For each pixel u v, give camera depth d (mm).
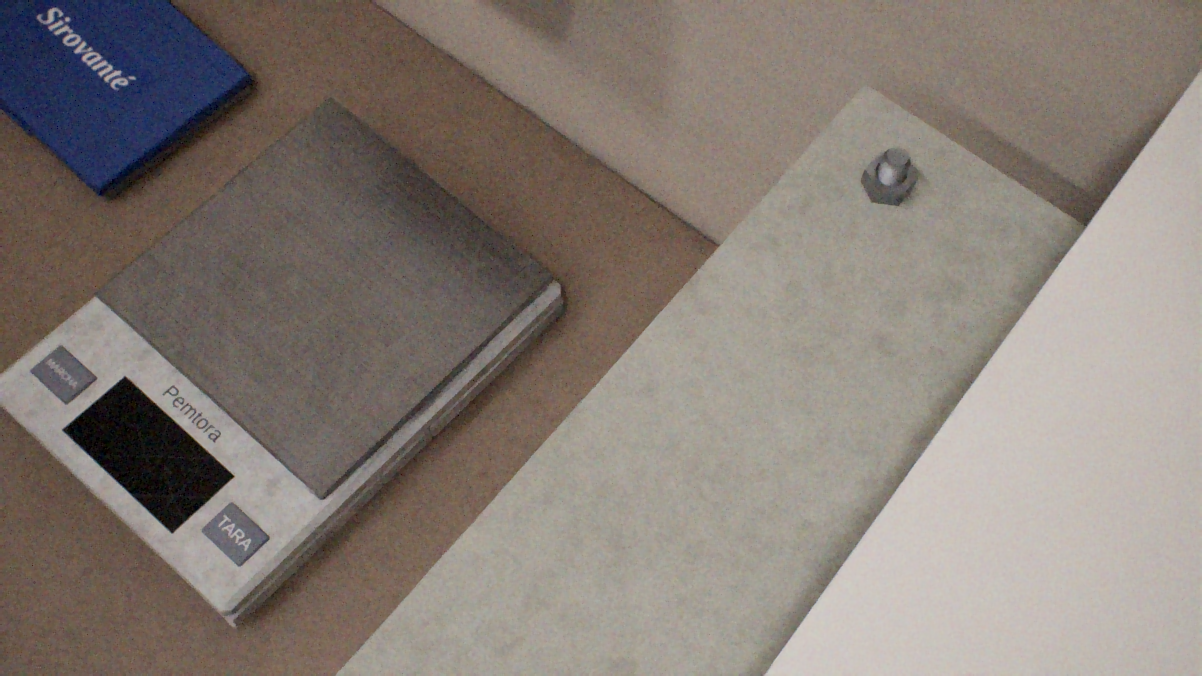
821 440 404
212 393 612
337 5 730
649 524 393
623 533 392
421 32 731
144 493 600
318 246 641
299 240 642
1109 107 460
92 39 700
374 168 657
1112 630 321
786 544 392
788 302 421
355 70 715
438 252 641
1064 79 464
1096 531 330
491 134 703
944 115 514
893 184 430
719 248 428
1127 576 326
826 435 405
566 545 390
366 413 610
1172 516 332
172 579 611
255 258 637
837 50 526
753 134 602
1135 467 337
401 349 622
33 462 630
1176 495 334
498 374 651
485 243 644
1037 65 467
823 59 535
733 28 557
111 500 600
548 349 658
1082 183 494
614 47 623
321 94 709
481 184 691
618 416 406
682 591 386
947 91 504
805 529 394
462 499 629
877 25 502
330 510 602
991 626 321
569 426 404
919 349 416
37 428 611
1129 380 346
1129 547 329
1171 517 332
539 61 674
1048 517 331
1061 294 354
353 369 618
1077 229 433
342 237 643
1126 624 322
